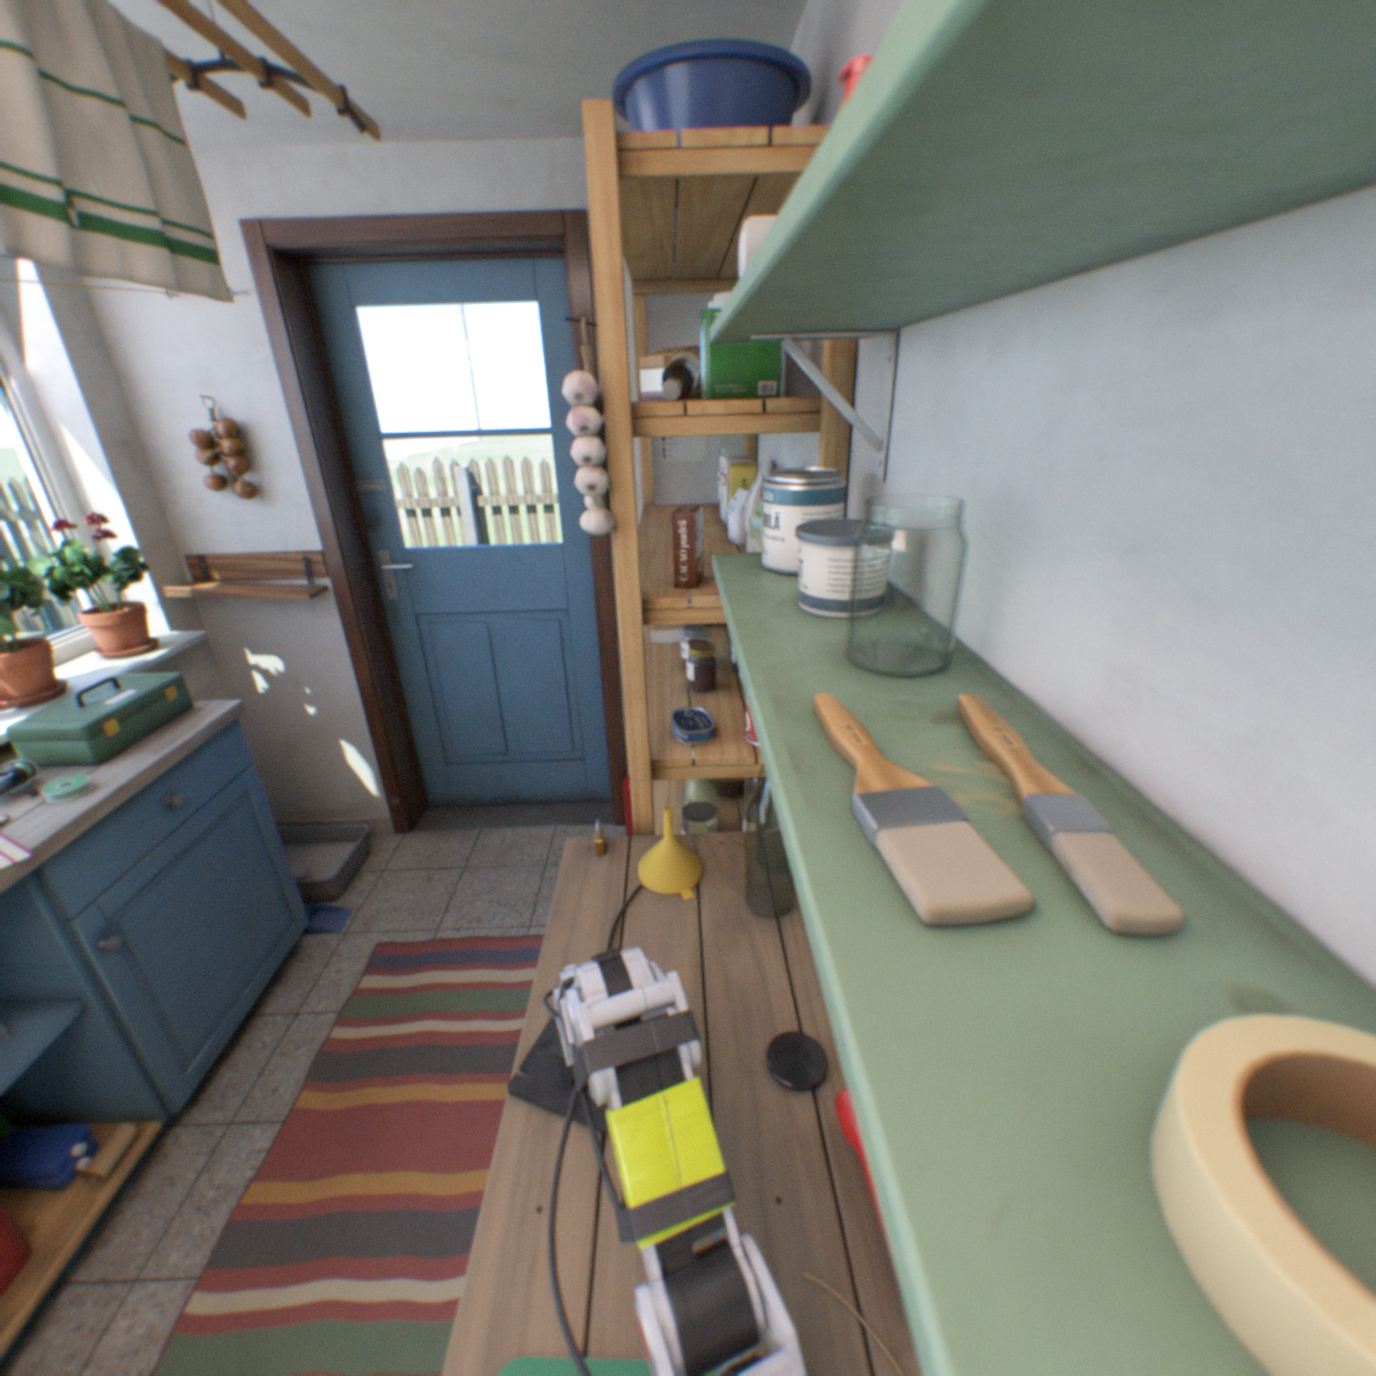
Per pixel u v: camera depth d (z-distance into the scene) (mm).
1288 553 280
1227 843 316
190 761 1555
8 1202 1310
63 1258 1222
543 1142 706
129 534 1935
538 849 2449
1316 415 265
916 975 258
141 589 2004
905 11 147
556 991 705
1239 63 142
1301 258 270
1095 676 412
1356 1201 183
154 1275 1272
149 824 1429
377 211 1746
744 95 940
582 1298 582
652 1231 407
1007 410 508
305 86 973
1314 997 244
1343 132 184
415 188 1727
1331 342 259
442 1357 1146
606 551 2119
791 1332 376
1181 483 337
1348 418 253
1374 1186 186
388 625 2388
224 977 1649
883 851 317
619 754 2432
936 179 215
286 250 1800
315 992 1878
